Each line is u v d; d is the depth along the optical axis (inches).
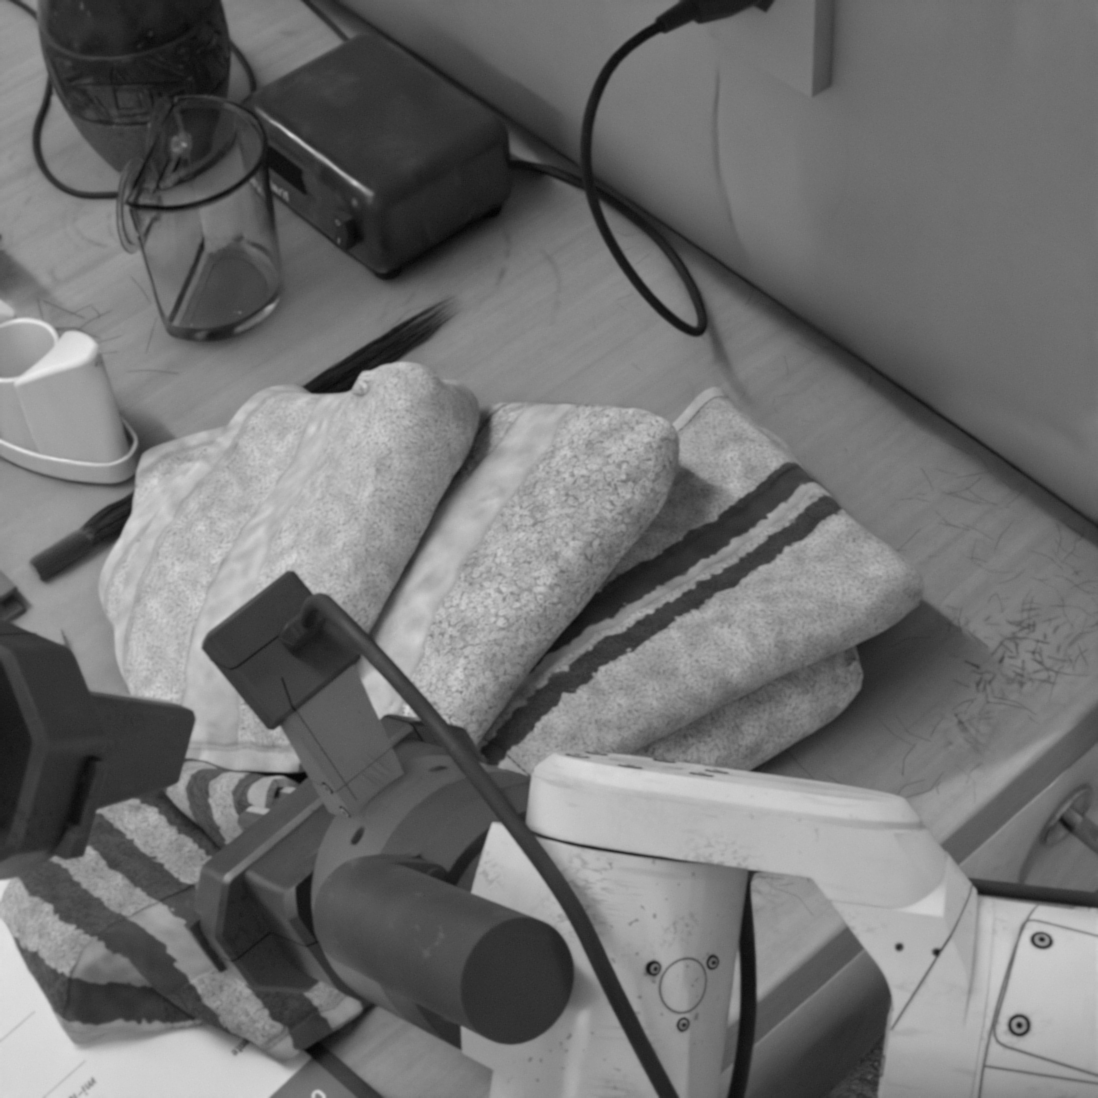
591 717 34.17
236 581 36.33
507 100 47.68
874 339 41.61
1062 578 38.23
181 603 36.72
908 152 37.50
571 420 36.41
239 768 35.35
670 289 43.81
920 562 38.67
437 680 33.98
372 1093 32.28
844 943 34.32
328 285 44.52
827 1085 38.44
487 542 35.15
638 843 22.20
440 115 43.99
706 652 34.61
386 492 35.36
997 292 37.73
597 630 35.03
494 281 44.29
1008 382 38.95
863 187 39.13
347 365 42.47
